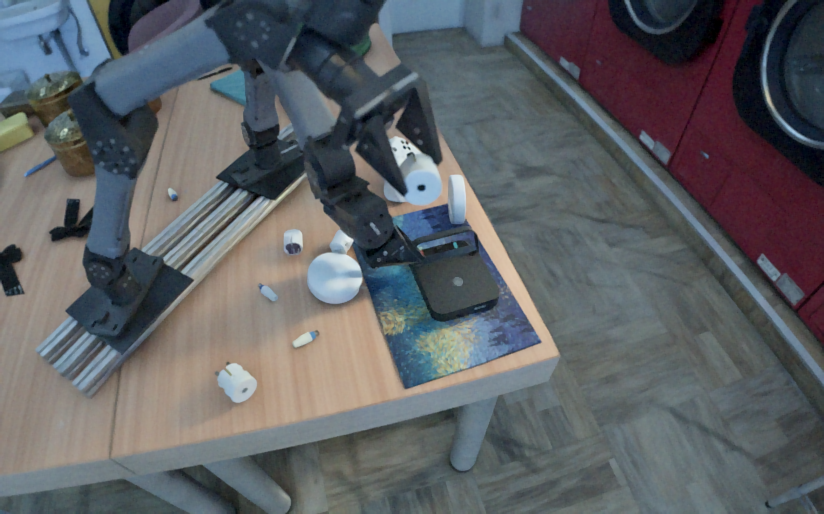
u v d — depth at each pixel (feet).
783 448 4.308
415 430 4.719
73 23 8.322
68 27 8.344
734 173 5.643
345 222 2.153
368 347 2.498
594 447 4.507
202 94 4.513
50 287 2.821
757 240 5.475
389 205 3.264
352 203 2.138
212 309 2.687
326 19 1.451
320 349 2.495
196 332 2.577
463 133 8.352
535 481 4.311
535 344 2.476
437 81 9.741
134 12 9.187
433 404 2.457
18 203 3.450
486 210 6.946
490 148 8.022
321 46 1.549
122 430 2.169
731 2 4.993
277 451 4.579
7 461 2.024
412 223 3.120
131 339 2.406
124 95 1.578
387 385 2.344
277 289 2.780
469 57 10.552
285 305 2.699
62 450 2.082
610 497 4.154
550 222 6.746
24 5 7.498
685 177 6.596
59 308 2.701
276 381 2.367
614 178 7.426
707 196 6.226
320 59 1.553
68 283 2.842
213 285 2.811
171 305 2.661
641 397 4.849
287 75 2.081
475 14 10.841
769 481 4.094
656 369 5.070
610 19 7.404
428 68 10.178
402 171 1.727
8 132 3.975
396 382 2.354
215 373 2.312
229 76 4.632
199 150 3.818
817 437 4.343
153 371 2.404
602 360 5.189
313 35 1.552
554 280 6.012
